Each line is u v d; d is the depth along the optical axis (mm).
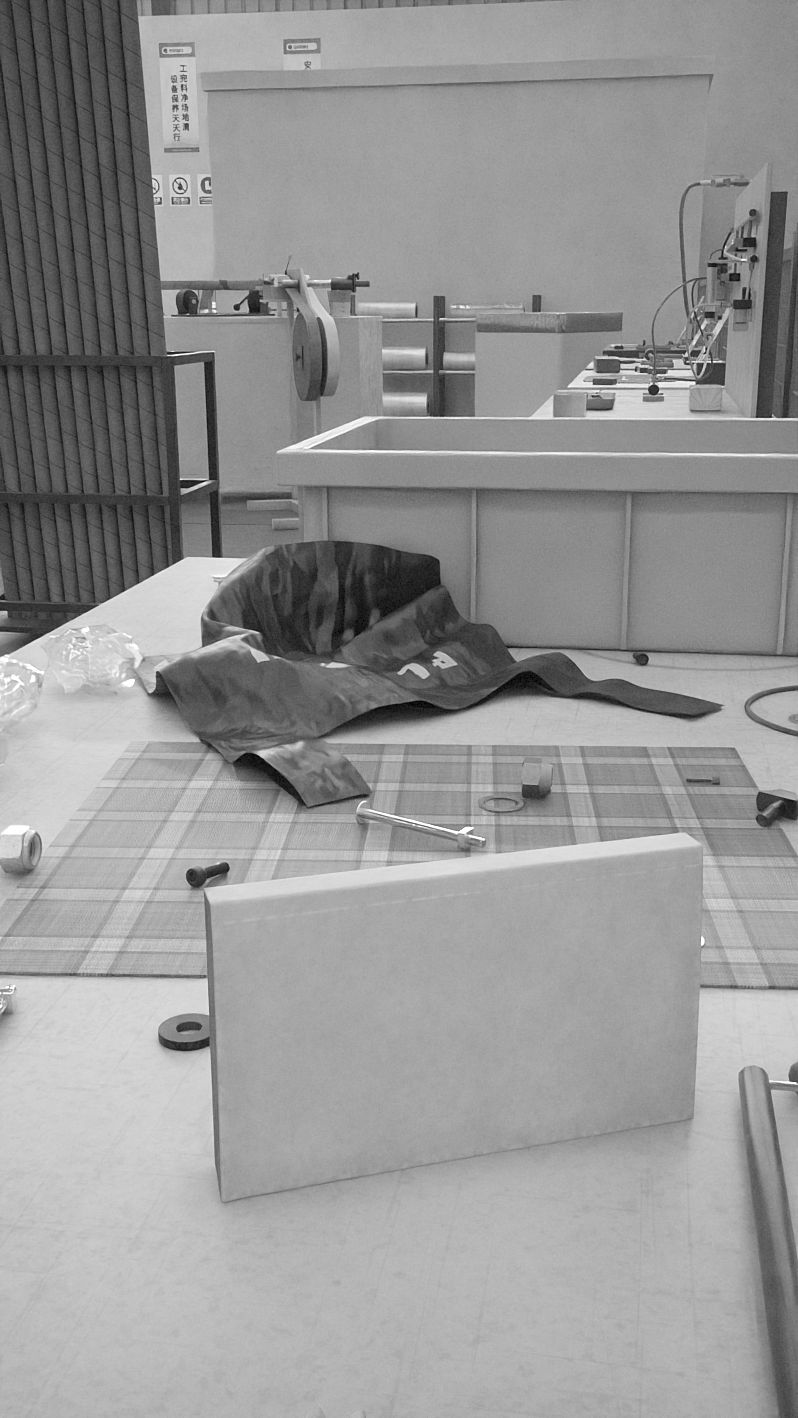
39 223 4330
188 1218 481
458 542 1251
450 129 10790
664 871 509
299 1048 483
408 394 11076
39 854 777
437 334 10798
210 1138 526
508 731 1023
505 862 497
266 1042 479
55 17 4109
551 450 1575
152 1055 584
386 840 811
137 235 4306
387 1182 499
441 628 1225
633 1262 458
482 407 9926
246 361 7825
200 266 20181
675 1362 416
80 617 1404
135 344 4416
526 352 9580
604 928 507
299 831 826
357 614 1263
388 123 10850
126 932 695
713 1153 516
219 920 466
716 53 18420
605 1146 520
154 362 4390
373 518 1257
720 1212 483
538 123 10680
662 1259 459
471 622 1261
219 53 19397
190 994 636
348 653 1194
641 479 1195
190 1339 426
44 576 4761
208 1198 491
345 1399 402
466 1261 459
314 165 11017
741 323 3404
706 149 18730
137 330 4396
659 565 1228
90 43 4120
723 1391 405
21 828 770
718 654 1243
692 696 1111
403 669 1145
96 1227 477
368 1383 408
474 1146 512
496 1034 504
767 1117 517
